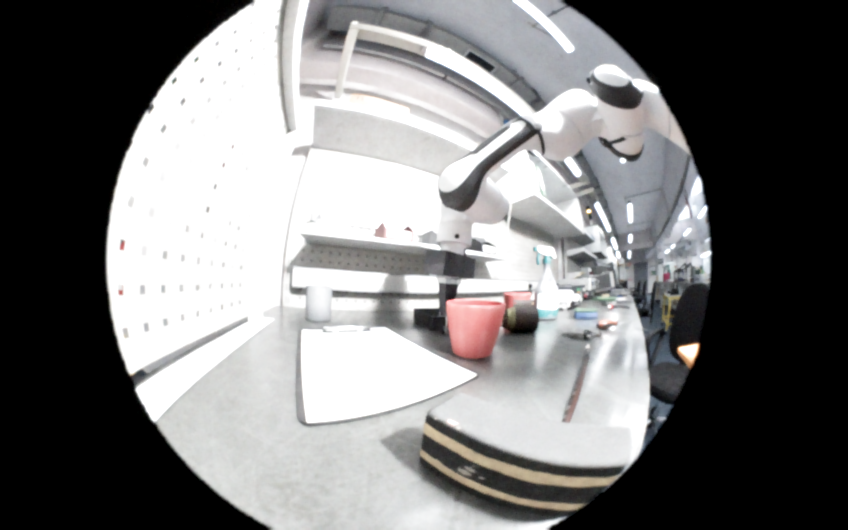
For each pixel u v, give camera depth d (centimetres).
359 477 5.3
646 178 112.9
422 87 90.5
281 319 40.2
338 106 49.3
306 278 59.3
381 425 11.3
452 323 29.2
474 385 18.2
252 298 31.1
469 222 40.8
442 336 40.5
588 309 43.1
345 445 8.2
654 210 168.9
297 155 69.2
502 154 24.0
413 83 87.2
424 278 78.0
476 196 29.2
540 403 11.7
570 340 27.3
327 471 5.2
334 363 22.0
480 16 39.6
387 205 79.5
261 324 31.2
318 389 14.8
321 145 66.7
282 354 21.4
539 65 72.9
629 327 21.2
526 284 109.5
